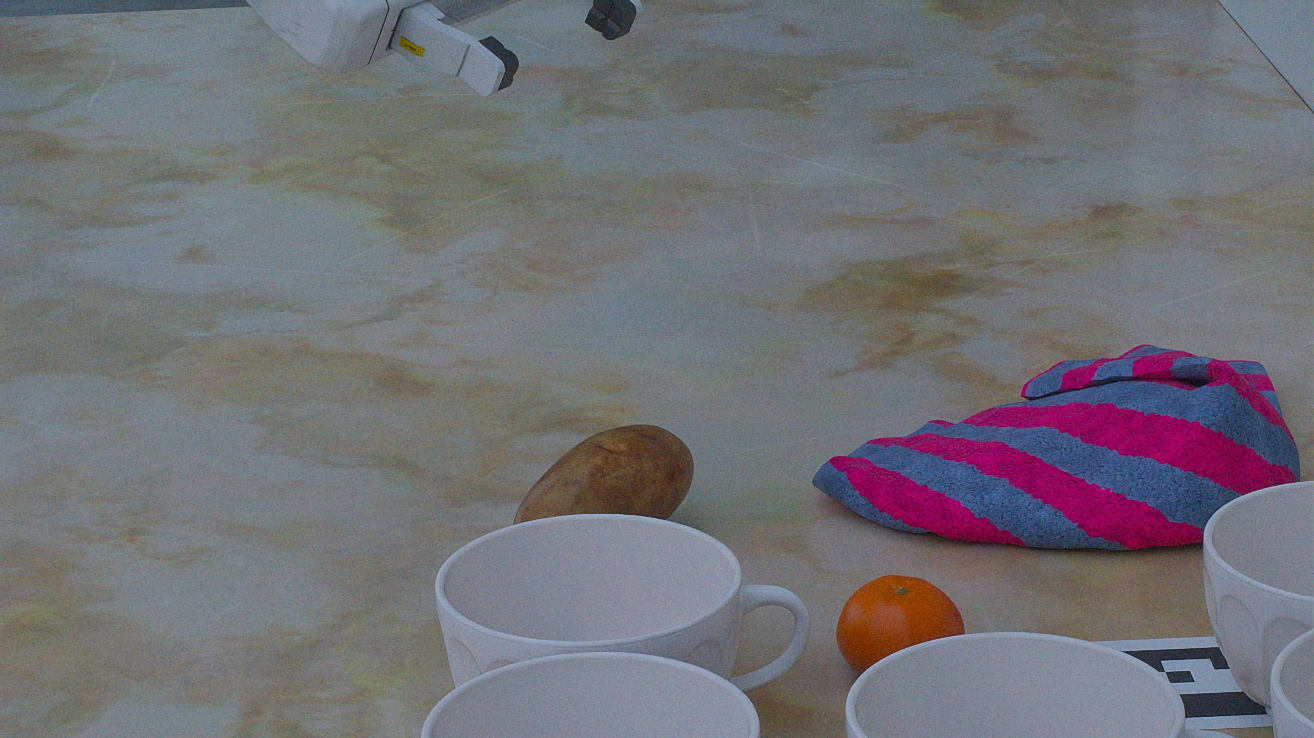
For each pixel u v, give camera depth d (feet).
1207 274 5.804
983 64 7.117
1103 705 3.876
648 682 3.885
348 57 4.392
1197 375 4.797
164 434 5.236
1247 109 6.743
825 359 5.464
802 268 5.897
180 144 6.731
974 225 6.095
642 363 5.471
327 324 5.694
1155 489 4.679
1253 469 4.720
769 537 4.788
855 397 5.299
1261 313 5.609
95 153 6.689
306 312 5.755
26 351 5.611
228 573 4.724
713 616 3.995
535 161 6.550
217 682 4.394
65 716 4.312
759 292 5.784
